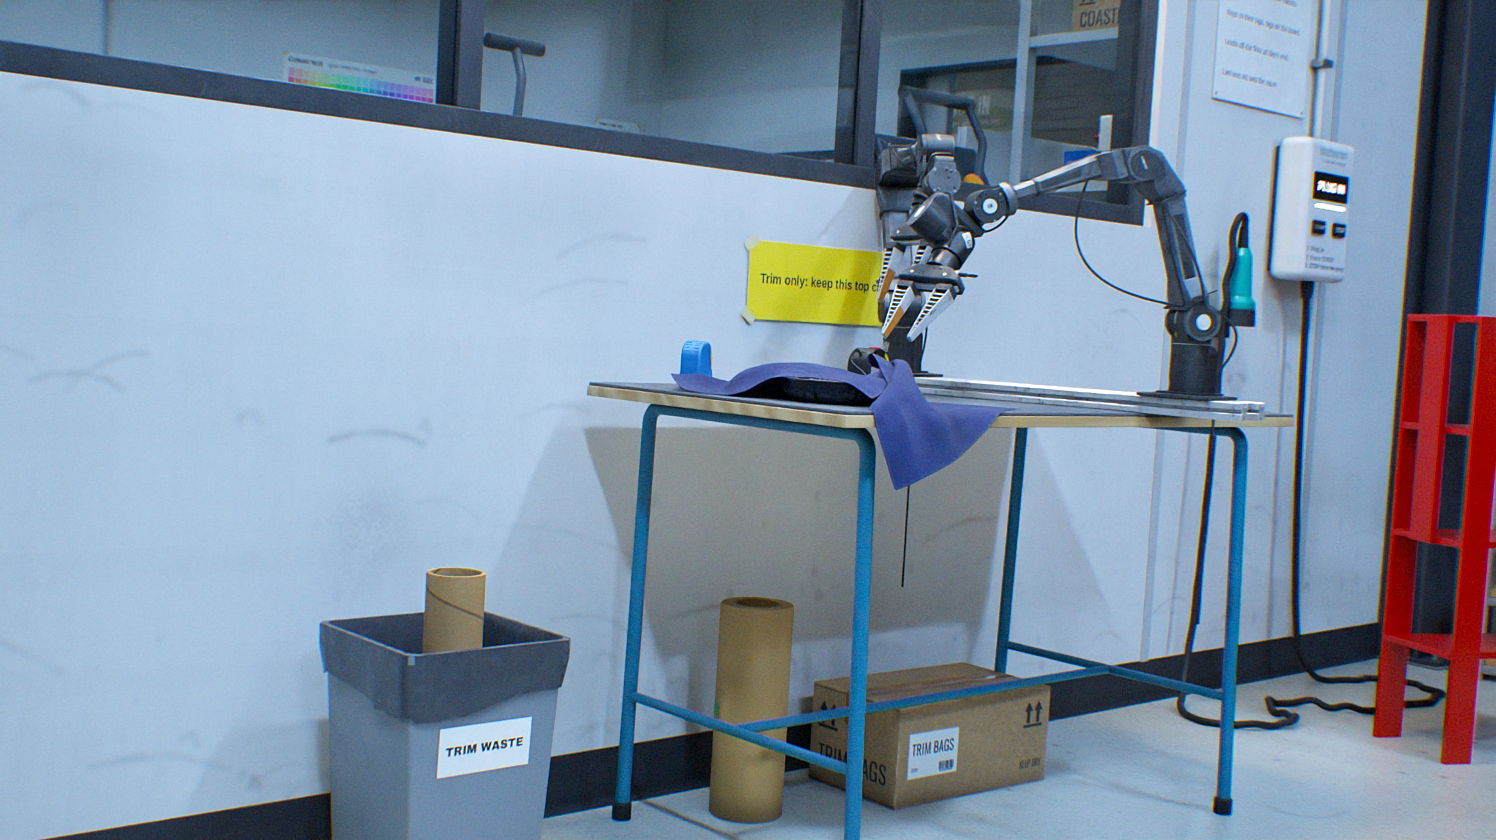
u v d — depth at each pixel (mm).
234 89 2393
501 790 2350
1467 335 4715
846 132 3277
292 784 2524
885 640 3385
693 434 2998
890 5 7990
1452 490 4733
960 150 4105
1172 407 2751
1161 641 4047
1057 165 4781
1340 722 3913
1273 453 4319
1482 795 3331
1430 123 4706
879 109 8042
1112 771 3352
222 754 2444
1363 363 4593
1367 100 4490
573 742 2874
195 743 2415
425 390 2621
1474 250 4700
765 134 8667
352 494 2551
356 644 2321
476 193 2653
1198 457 4088
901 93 3927
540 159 2729
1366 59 4468
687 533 3008
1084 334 3742
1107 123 3993
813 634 3245
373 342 2553
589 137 2815
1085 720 3784
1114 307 3808
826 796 3060
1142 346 3894
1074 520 3774
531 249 2732
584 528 2852
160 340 2331
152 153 2301
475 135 2666
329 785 2566
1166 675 4069
